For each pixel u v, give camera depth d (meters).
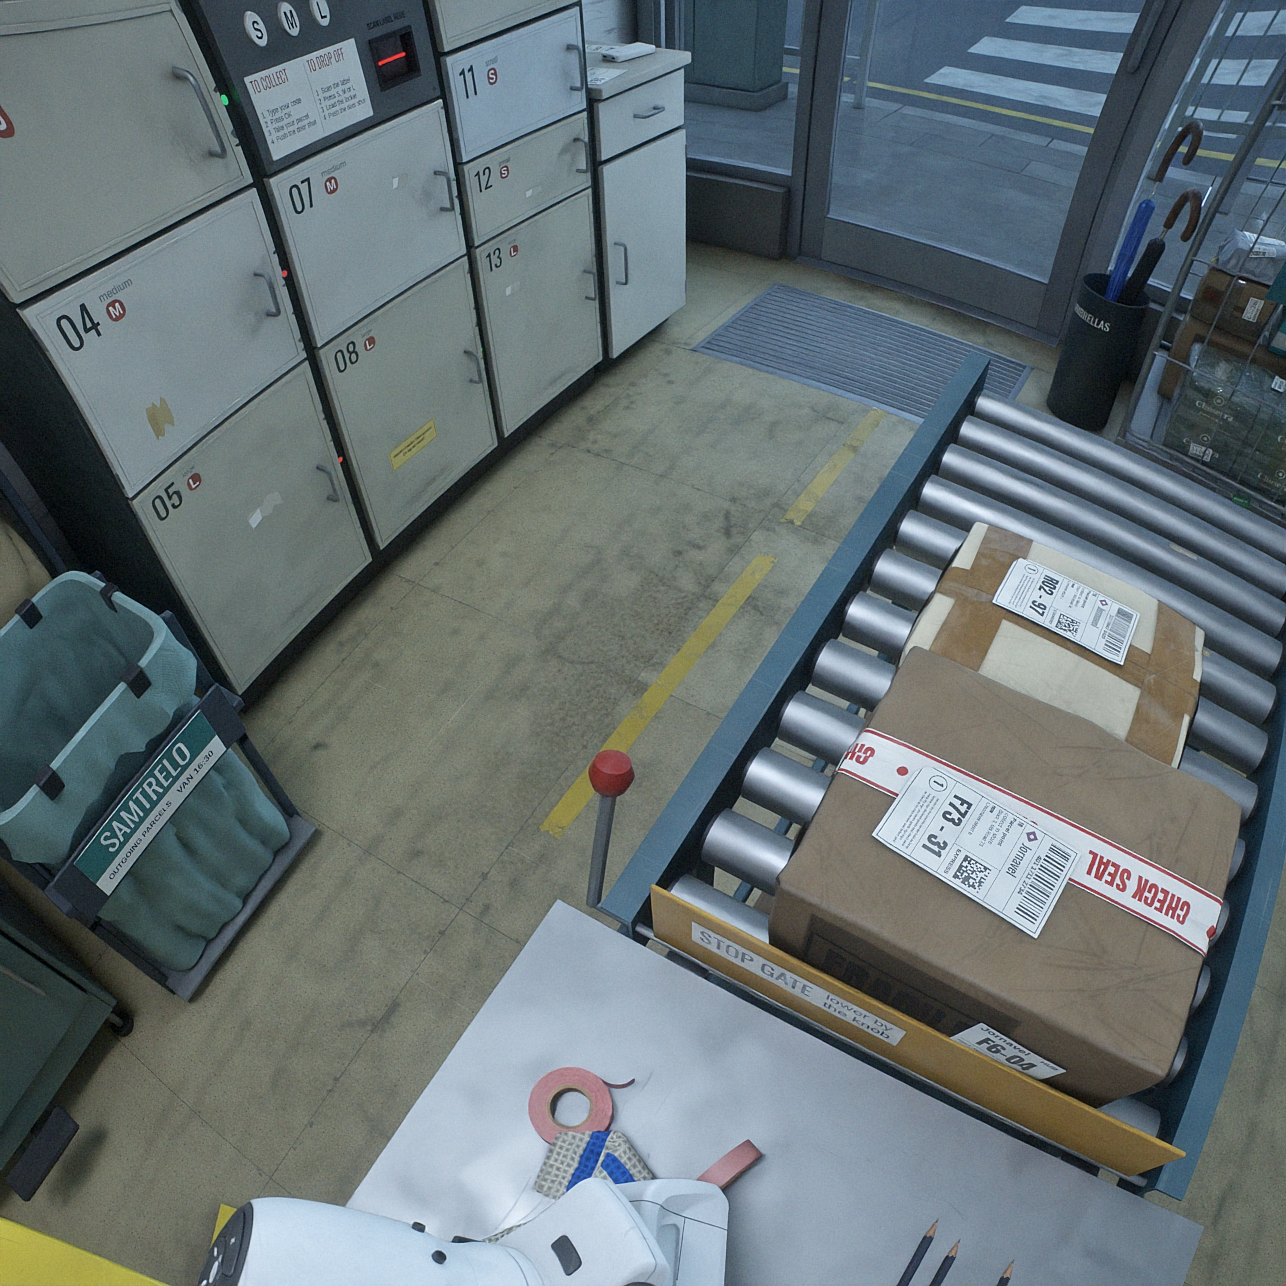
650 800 1.725
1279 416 1.776
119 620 1.222
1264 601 0.861
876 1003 0.599
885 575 0.888
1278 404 1.683
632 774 0.640
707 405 2.358
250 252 1.170
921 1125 0.650
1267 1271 1.241
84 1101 1.410
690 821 0.744
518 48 1.381
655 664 1.888
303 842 1.630
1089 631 0.690
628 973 0.715
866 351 2.518
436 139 1.349
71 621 1.259
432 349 1.705
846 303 2.686
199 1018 1.504
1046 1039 0.523
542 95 1.498
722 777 0.761
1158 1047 0.496
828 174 2.528
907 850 0.557
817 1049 0.682
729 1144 0.647
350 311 1.444
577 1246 0.372
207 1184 1.351
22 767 1.280
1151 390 2.180
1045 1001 0.513
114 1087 1.428
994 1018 0.536
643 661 1.892
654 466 2.218
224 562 1.509
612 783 0.631
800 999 0.665
